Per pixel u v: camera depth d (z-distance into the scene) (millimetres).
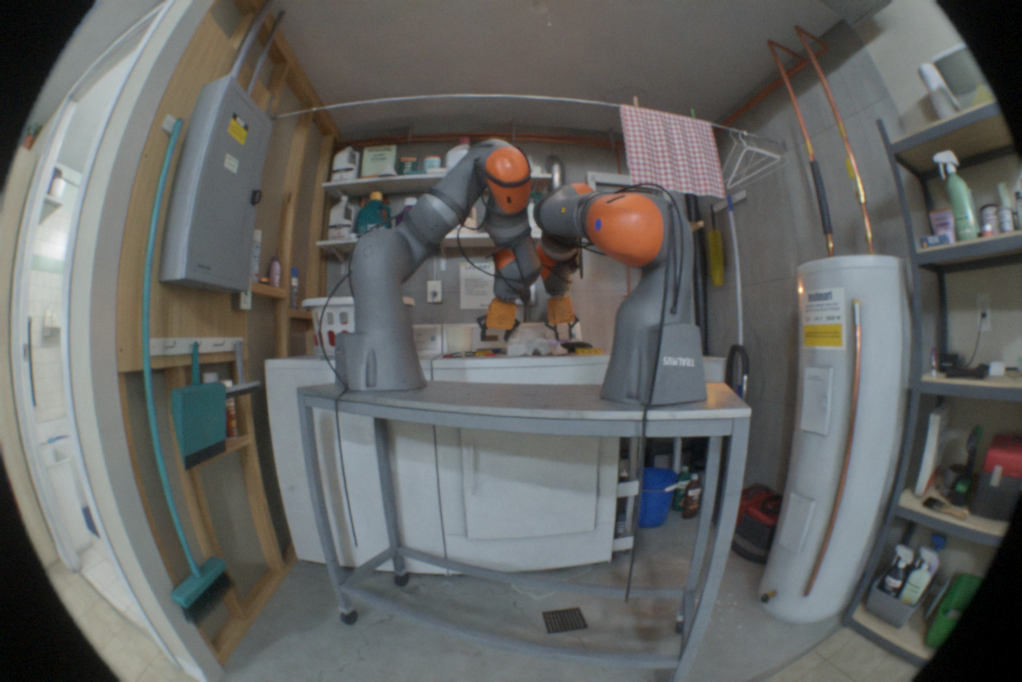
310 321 1992
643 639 927
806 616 716
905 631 279
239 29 798
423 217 1048
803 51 1066
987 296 399
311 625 918
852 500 715
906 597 385
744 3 921
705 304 2304
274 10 905
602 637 976
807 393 915
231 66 799
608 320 2315
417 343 1935
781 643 671
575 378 1459
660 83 1703
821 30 864
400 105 1939
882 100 721
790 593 801
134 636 325
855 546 680
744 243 1929
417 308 2202
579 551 1451
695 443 2297
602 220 798
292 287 1692
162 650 355
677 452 2190
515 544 1424
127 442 512
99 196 406
